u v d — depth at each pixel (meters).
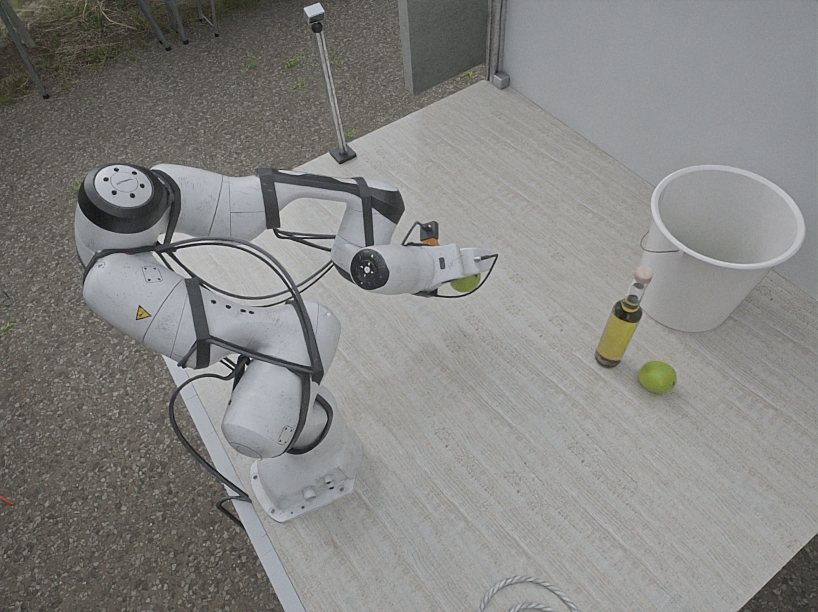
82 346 2.195
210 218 0.862
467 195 1.515
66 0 3.948
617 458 1.074
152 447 1.930
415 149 1.639
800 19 0.998
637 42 1.310
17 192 2.760
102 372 2.119
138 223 0.745
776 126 1.132
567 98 1.601
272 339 0.804
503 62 1.761
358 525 1.031
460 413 1.148
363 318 1.300
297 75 3.207
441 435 1.123
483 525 1.017
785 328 1.217
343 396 1.186
